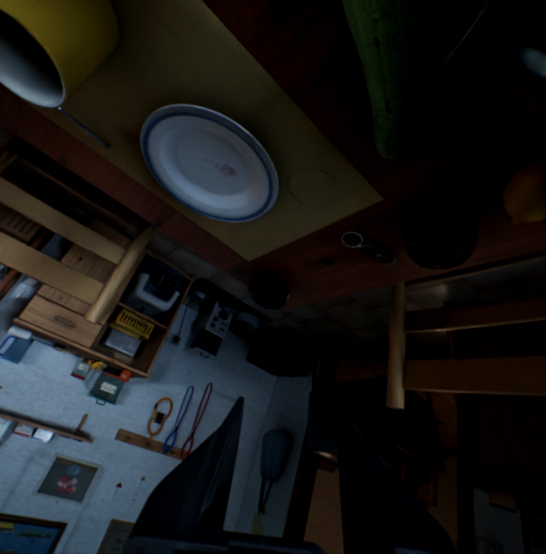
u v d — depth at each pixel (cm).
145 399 248.8
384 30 21.8
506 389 52.6
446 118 29.7
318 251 52.0
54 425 211.7
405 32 22.0
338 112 32.1
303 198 42.9
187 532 10.2
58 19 25.1
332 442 225.9
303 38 27.6
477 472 132.5
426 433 229.7
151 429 246.6
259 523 251.7
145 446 239.8
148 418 247.1
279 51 29.0
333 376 289.5
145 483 236.1
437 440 240.8
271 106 33.3
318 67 29.2
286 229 49.2
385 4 20.7
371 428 212.7
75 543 205.7
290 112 33.3
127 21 30.4
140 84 35.5
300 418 278.0
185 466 12.8
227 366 298.0
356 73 28.7
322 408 245.1
